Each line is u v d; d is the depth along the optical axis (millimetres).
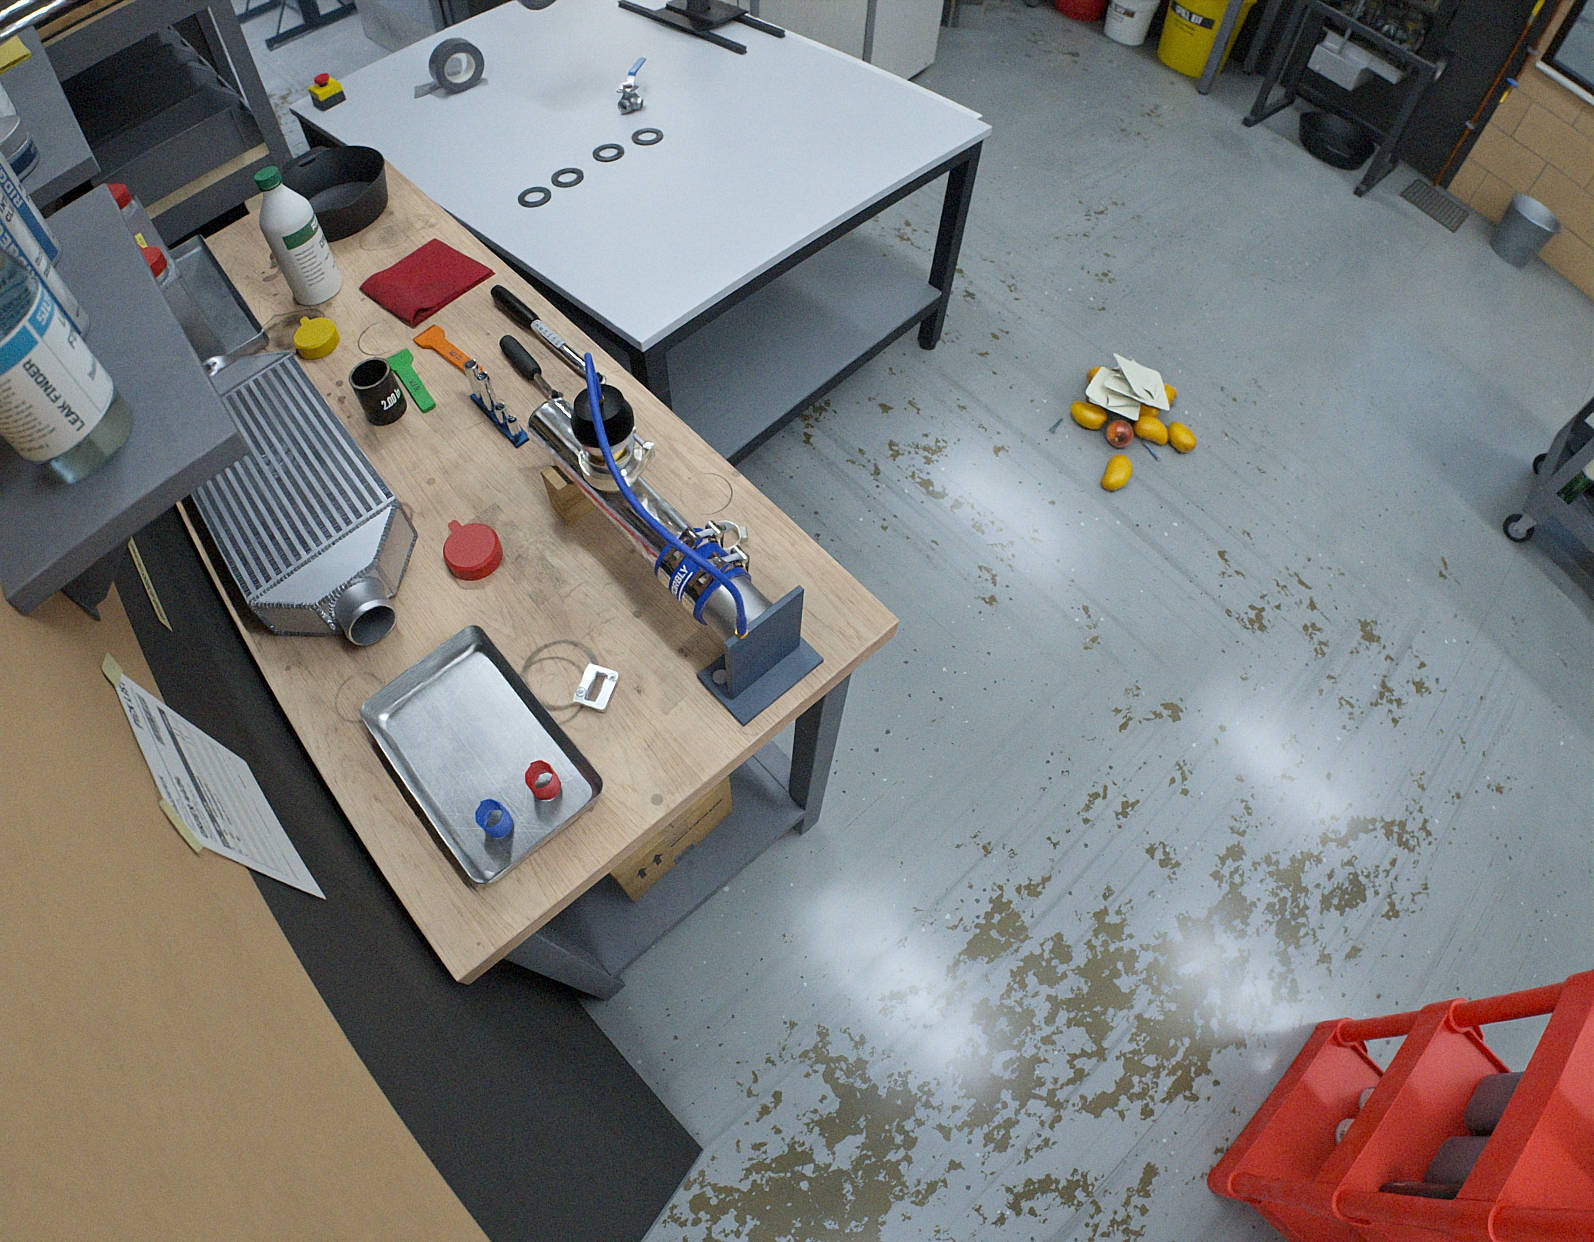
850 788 1844
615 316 1475
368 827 871
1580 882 1736
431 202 1390
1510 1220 727
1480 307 2823
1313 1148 1416
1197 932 1702
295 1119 355
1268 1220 1395
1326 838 1803
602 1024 1592
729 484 1098
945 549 2141
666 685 965
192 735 605
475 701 943
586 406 847
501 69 1938
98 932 308
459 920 830
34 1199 172
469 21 2096
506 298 1225
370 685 950
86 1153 208
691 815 1408
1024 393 2409
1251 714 1950
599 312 1480
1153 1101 1536
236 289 1240
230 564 936
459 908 836
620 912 1510
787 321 2180
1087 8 3669
